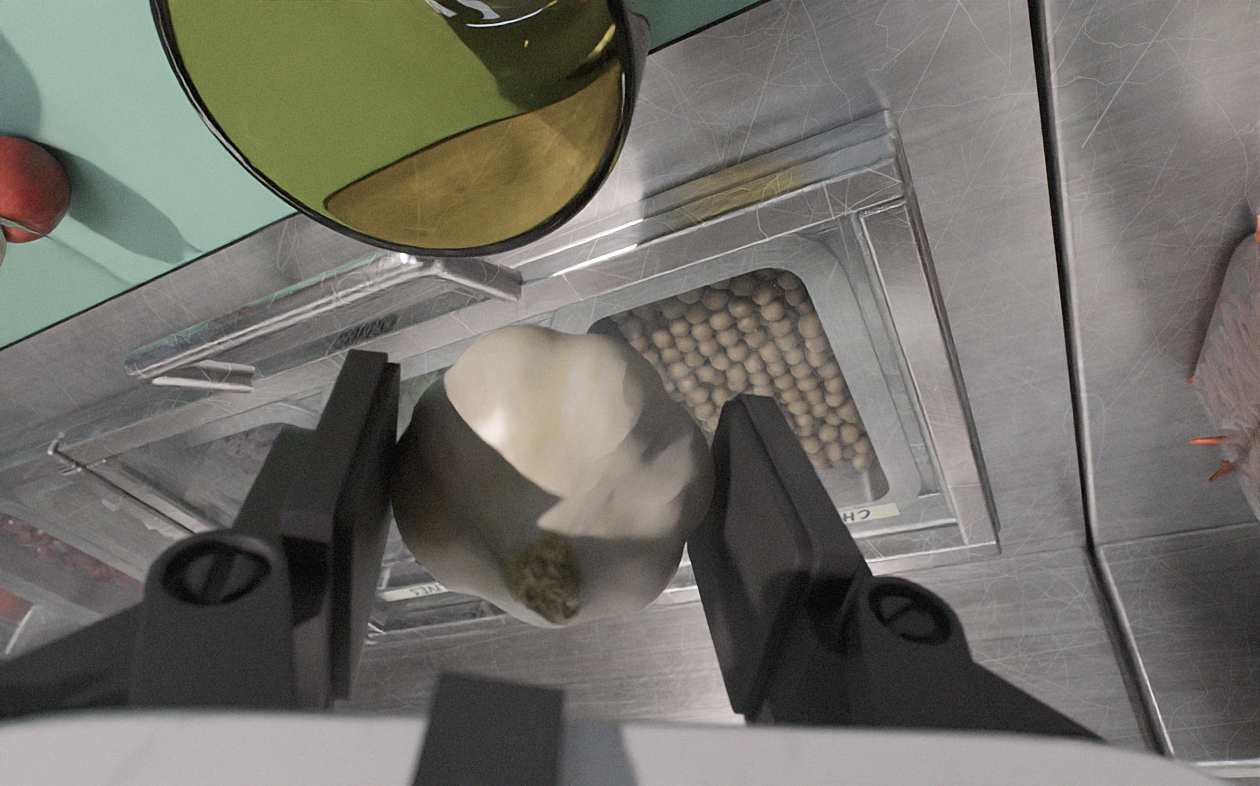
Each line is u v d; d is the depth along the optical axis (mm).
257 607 69
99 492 359
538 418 102
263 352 299
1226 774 304
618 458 102
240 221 261
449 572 110
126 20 210
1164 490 332
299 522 78
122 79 223
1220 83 198
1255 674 311
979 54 198
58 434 342
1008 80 202
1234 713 307
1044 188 226
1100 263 244
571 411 102
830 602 92
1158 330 264
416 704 499
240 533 77
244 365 287
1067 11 188
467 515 103
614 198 241
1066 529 362
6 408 358
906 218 207
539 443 101
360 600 94
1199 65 195
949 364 249
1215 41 190
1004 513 356
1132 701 325
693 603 451
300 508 78
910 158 222
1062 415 301
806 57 202
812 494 98
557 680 461
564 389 103
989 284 255
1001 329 269
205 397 296
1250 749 298
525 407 102
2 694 63
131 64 220
